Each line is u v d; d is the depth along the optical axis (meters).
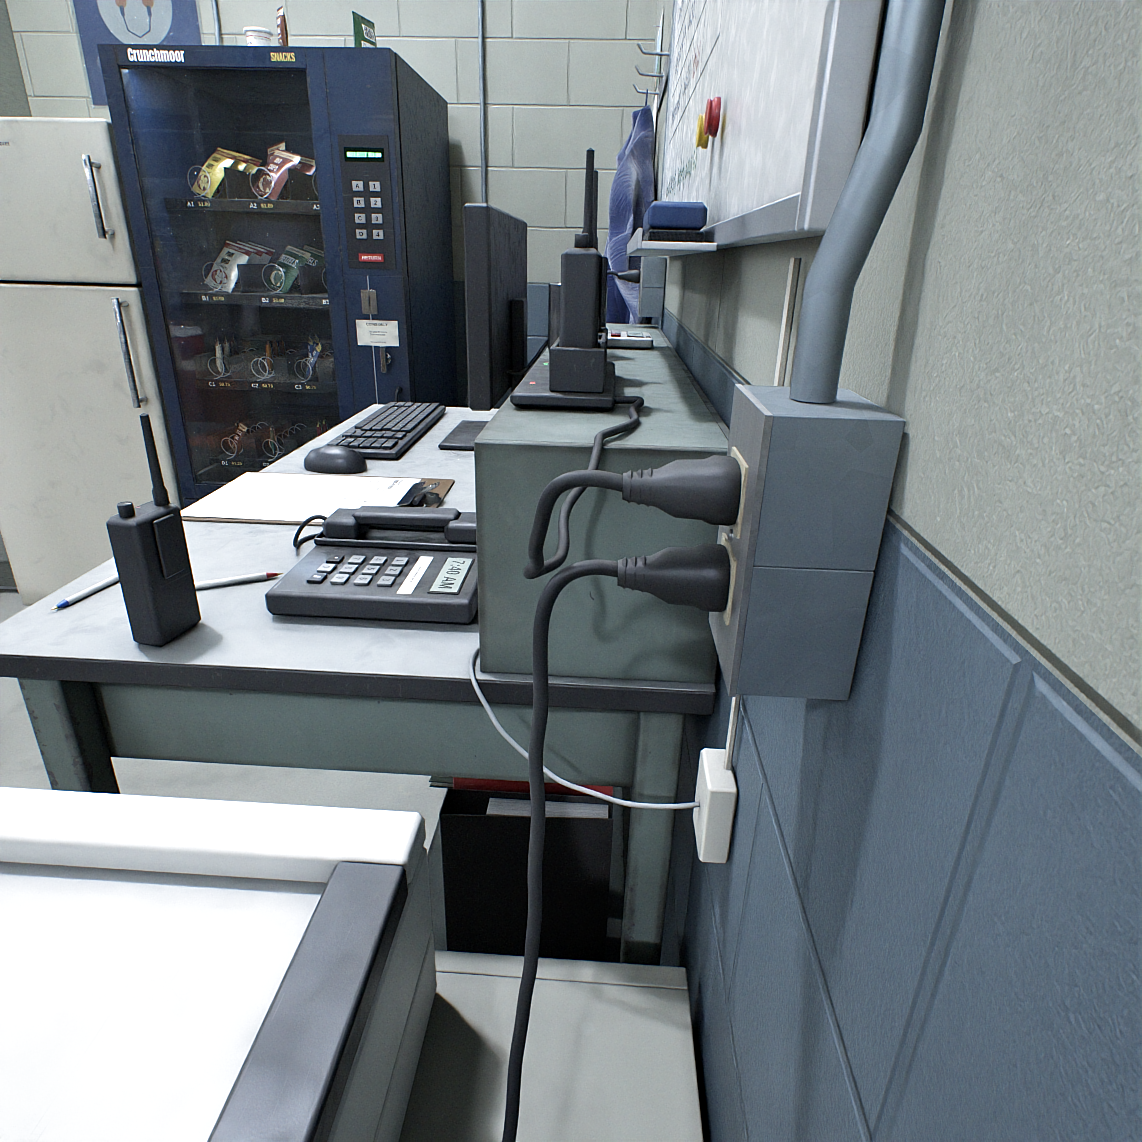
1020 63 0.194
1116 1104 0.143
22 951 0.466
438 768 0.727
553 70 2.636
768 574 0.278
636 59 2.609
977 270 0.212
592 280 0.627
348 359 2.300
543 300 2.943
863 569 0.275
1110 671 0.150
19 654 0.631
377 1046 0.450
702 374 0.831
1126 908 0.142
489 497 0.560
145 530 0.608
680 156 1.052
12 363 2.419
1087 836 0.154
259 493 1.057
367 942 0.444
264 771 1.992
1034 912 0.171
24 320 2.362
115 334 2.362
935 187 0.243
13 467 2.563
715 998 0.574
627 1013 0.617
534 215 2.824
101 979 0.450
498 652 0.613
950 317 0.228
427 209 2.438
